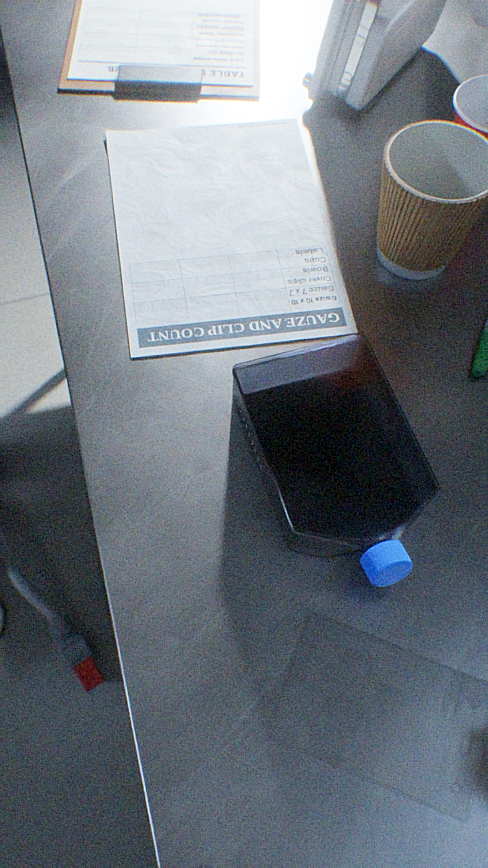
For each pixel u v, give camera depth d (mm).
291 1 942
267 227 754
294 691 538
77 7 919
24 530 1517
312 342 689
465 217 647
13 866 1235
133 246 736
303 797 506
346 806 504
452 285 726
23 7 920
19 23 905
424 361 682
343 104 850
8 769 1304
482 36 918
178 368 670
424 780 513
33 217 1931
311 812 501
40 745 1324
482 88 714
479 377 675
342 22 754
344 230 757
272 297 711
